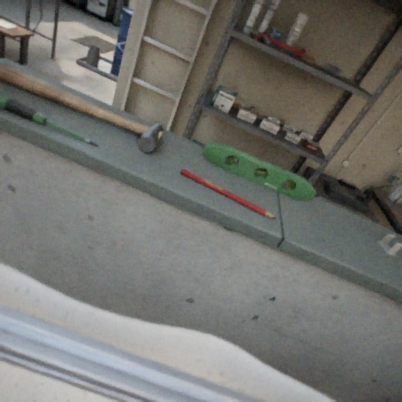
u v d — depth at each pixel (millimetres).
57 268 640
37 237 597
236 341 666
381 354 602
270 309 588
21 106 434
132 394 158
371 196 2255
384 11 1701
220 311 619
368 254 513
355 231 564
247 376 209
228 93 1776
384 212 2035
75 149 433
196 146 593
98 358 166
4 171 519
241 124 1787
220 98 1793
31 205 552
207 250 533
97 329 196
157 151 516
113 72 4313
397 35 1750
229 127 2226
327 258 458
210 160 554
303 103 2043
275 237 454
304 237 477
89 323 193
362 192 2317
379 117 2006
